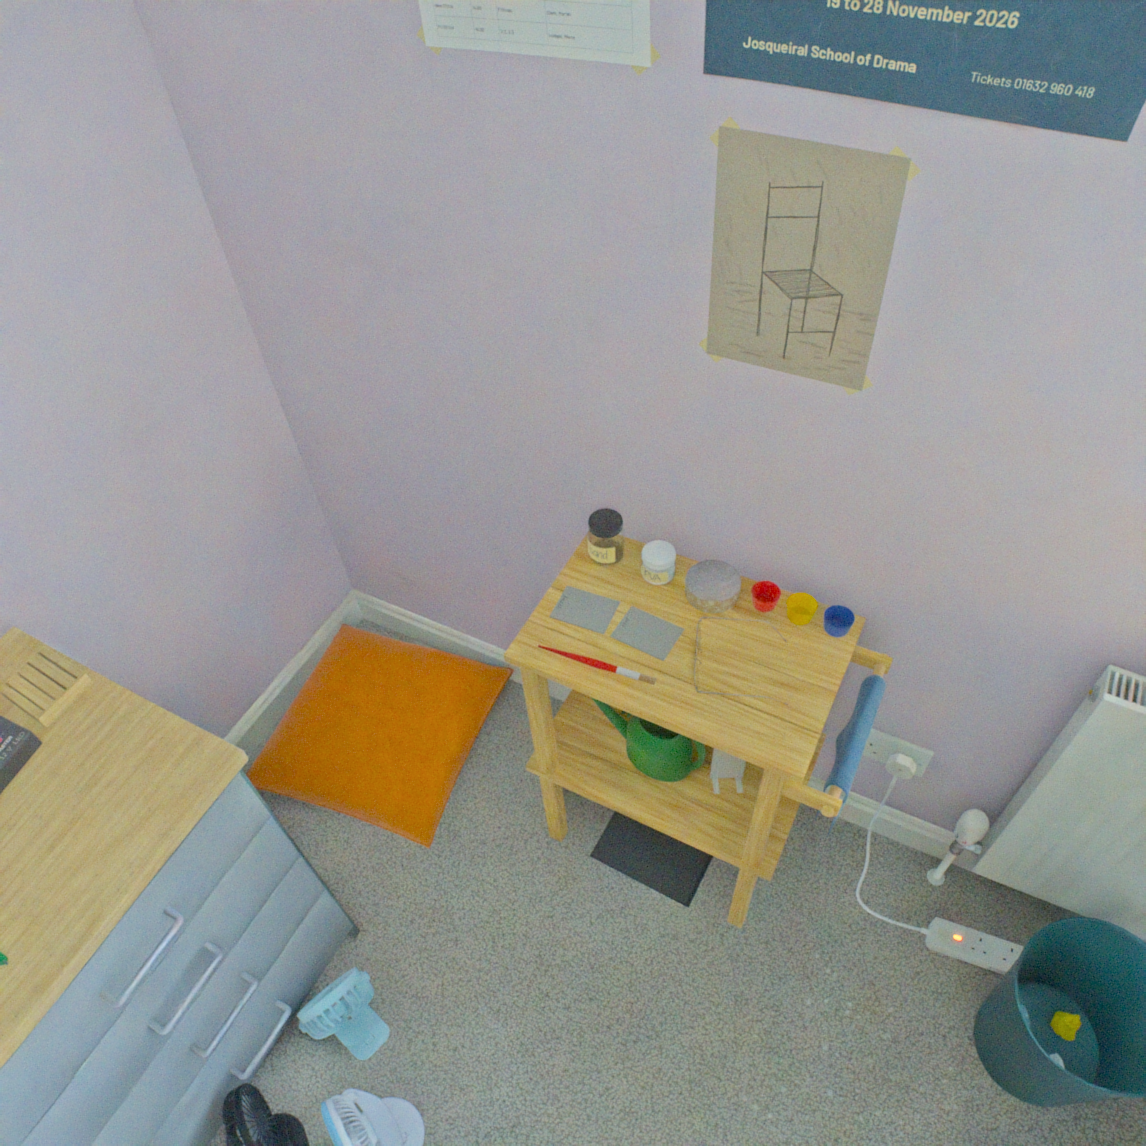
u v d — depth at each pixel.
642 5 0.889
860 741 1.305
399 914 1.769
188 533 1.645
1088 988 1.512
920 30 0.783
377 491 1.817
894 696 1.507
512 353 1.346
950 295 0.963
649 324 1.186
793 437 1.208
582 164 1.060
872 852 1.802
